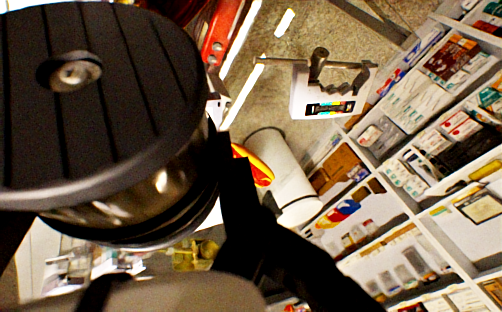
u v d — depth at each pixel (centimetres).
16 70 7.0
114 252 113.7
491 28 137.1
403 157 160.9
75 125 6.3
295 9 119.9
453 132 139.1
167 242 12.4
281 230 7.6
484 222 139.7
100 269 50.9
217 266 6.2
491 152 102.3
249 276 6.1
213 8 37.8
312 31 132.7
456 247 145.5
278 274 7.3
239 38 74.4
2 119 6.1
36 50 7.4
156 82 7.2
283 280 7.6
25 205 5.6
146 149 6.1
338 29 137.7
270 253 7.0
